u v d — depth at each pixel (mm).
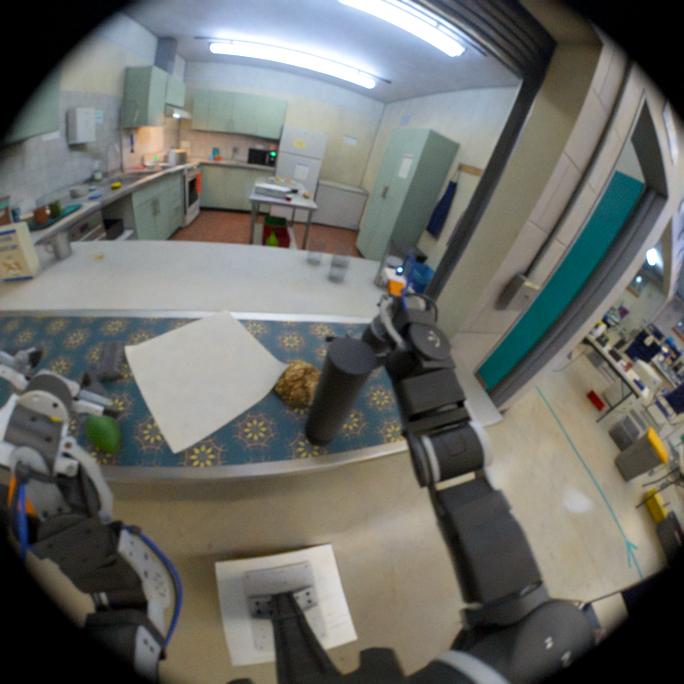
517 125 490
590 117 295
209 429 384
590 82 232
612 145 348
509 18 236
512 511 164
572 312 1166
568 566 901
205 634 479
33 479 75
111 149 1474
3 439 64
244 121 3017
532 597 93
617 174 748
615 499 1355
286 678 96
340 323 729
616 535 1053
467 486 208
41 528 67
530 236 529
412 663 525
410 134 2280
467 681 52
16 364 120
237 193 3660
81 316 444
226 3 856
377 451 449
